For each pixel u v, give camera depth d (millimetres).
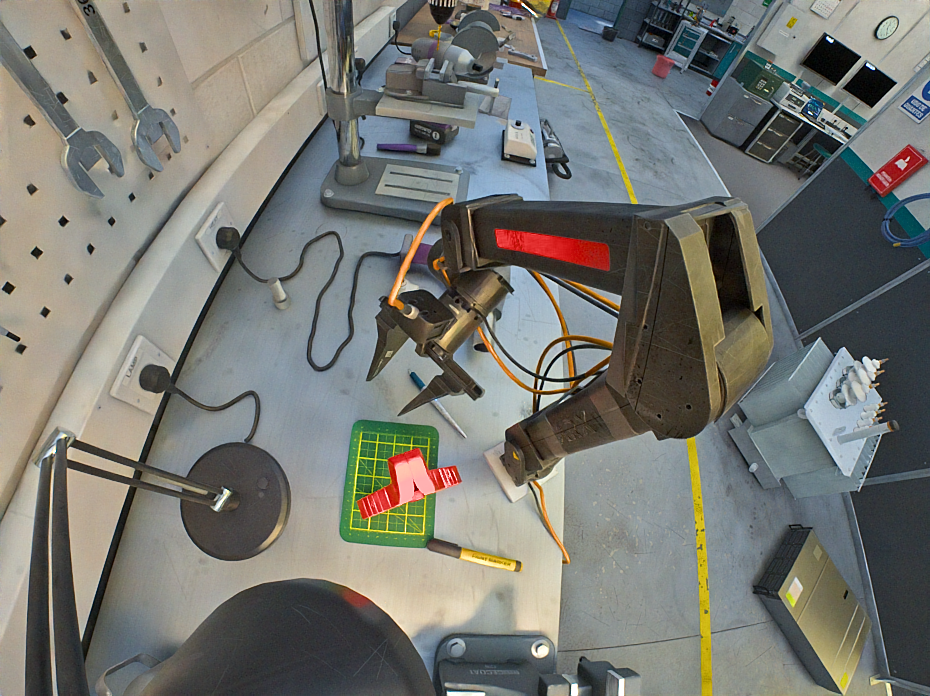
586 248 199
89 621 306
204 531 376
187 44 356
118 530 373
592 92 3482
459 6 1792
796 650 1059
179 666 79
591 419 258
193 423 457
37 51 180
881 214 1430
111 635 299
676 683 999
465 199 727
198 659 82
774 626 1123
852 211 1615
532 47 1488
